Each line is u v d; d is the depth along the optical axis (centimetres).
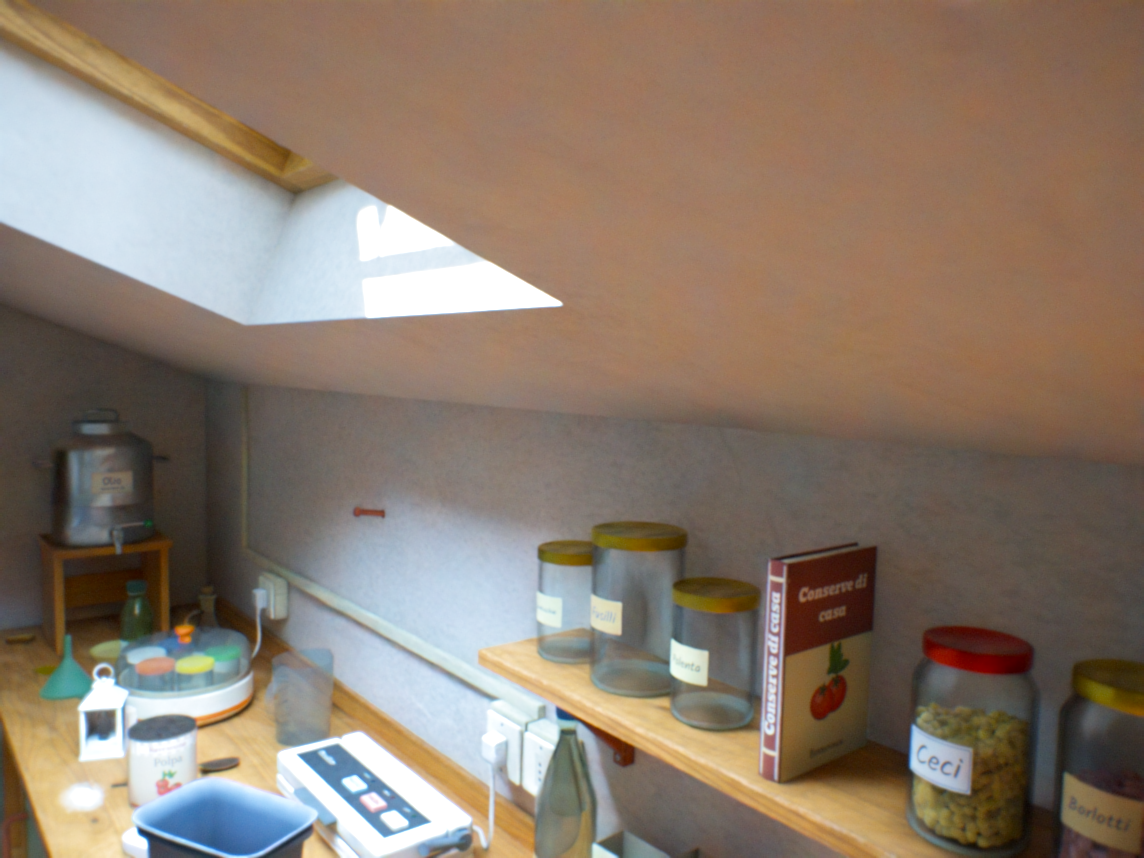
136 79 117.6
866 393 69.9
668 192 46.5
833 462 87.5
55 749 157.9
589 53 36.4
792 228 46.0
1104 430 61.1
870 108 34.1
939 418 70.3
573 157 45.9
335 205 121.0
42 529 229.6
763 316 60.2
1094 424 60.6
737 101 36.4
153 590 226.7
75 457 208.0
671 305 63.9
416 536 155.7
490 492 136.5
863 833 67.4
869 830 67.9
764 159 40.2
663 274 58.3
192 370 236.3
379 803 127.1
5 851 167.6
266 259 134.1
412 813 125.6
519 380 108.9
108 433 214.2
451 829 122.7
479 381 118.2
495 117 44.3
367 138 51.8
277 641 207.6
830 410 78.0
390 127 49.3
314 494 191.4
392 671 164.6
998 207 38.1
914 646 81.2
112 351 236.5
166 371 245.2
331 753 144.1
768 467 93.8
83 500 208.9
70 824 132.9
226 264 130.6
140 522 211.0
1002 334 50.8
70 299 169.2
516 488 130.9
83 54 113.6
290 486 202.3
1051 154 33.4
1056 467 71.0
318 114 50.6
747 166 41.3
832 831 68.5
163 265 125.3
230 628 230.8
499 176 51.2
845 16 29.7
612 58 36.2
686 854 98.2
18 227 114.2
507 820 132.6
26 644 214.3
